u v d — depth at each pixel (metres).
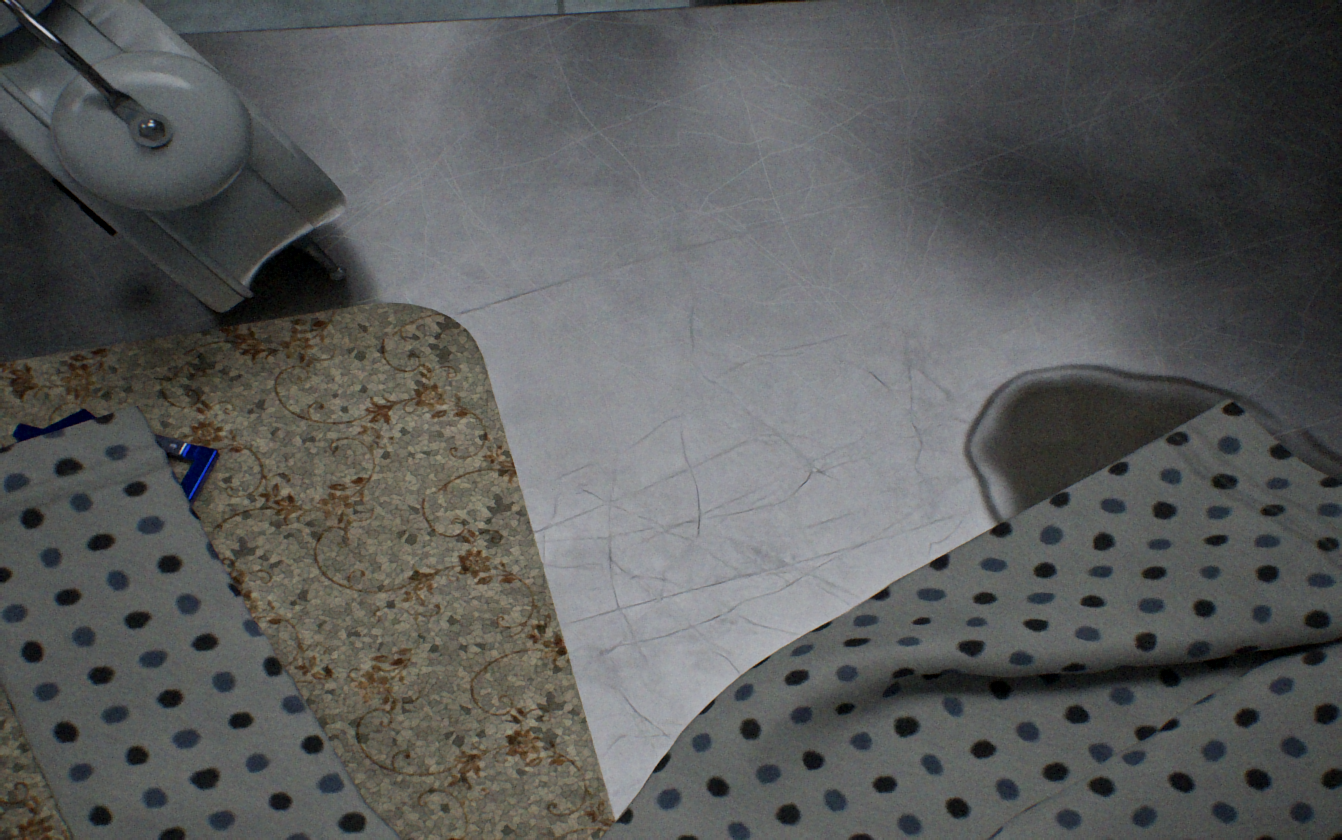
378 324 0.686
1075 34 0.743
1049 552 0.654
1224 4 0.749
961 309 0.695
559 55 0.736
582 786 0.621
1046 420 0.677
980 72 0.735
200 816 0.613
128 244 0.701
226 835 0.611
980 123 0.726
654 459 0.670
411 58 0.735
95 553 0.645
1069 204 0.713
